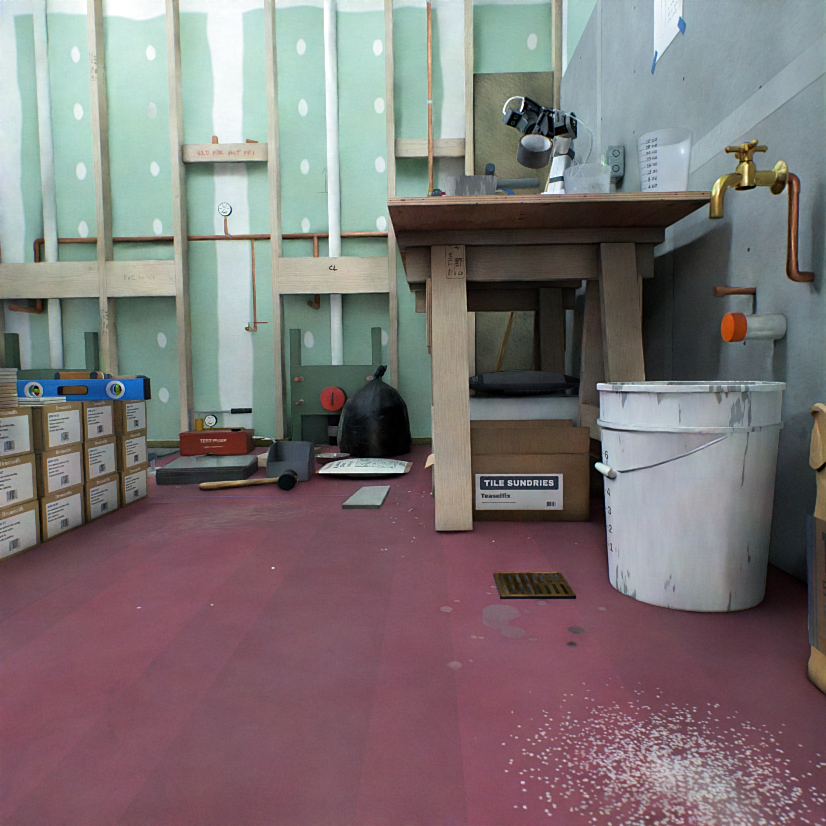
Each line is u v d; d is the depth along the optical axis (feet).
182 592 3.805
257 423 11.624
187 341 11.162
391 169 10.773
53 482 5.069
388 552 4.577
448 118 11.189
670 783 2.003
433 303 5.387
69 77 11.308
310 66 11.191
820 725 2.313
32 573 4.206
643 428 3.403
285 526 5.387
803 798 1.926
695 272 5.282
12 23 11.272
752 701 2.485
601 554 4.459
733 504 3.314
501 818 1.857
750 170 3.586
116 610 3.530
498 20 11.061
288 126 11.267
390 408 9.493
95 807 1.930
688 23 5.363
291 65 11.198
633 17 6.791
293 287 10.942
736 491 3.308
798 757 2.127
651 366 6.366
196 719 2.410
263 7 11.146
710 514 3.321
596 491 6.453
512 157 10.758
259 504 6.291
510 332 10.246
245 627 3.272
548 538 4.895
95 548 4.786
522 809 1.894
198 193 11.383
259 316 11.497
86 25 11.242
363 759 2.148
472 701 2.512
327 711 2.454
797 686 2.595
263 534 5.132
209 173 11.355
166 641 3.114
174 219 10.919
